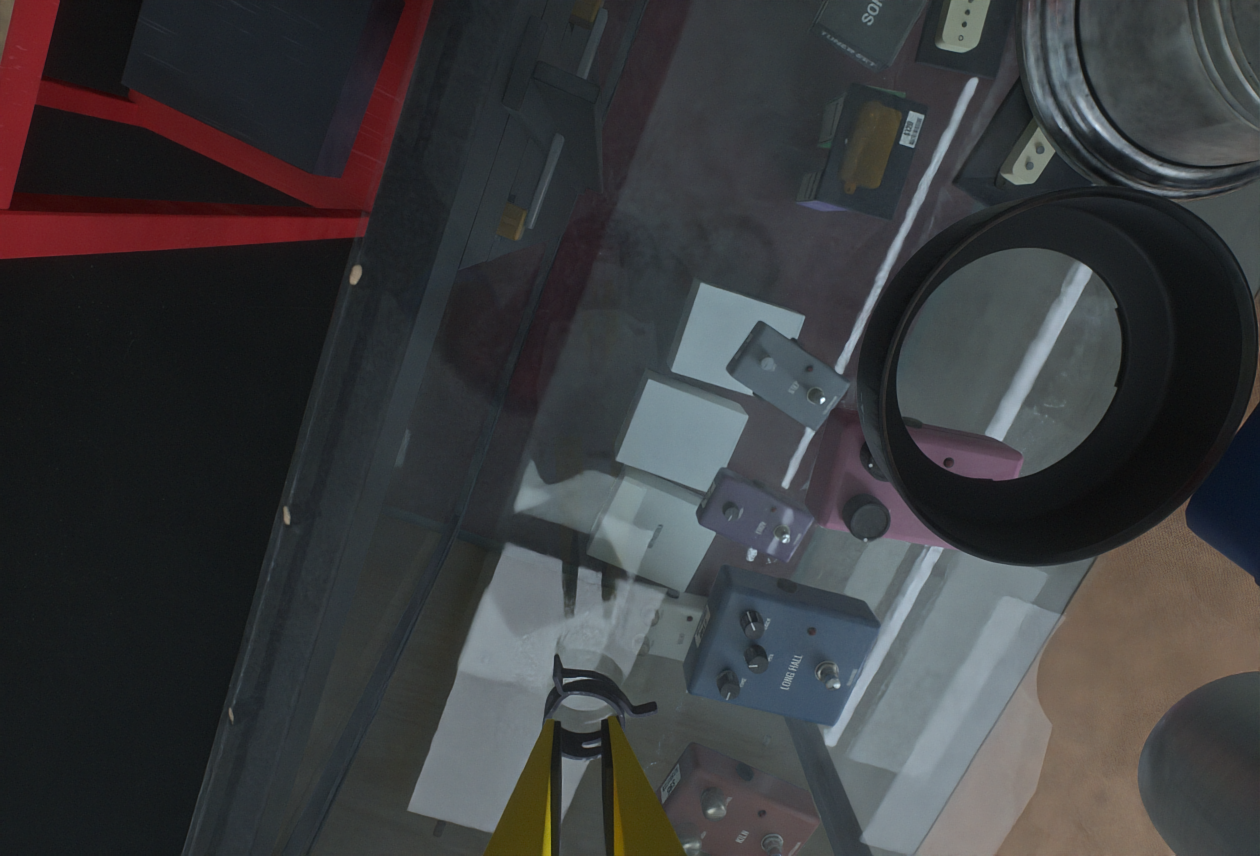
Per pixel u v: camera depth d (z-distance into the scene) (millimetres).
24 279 1082
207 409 1154
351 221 851
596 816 681
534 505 1065
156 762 1332
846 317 1015
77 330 1107
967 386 1227
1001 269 1174
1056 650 1386
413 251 210
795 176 958
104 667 1271
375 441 225
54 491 1176
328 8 789
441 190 205
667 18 895
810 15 904
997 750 1445
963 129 954
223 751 253
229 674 1290
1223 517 221
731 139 940
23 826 1352
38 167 1041
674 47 905
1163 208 182
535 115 257
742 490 721
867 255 993
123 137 1036
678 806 527
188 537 1213
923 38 639
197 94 805
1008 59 933
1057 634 1376
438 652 820
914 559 1314
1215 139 173
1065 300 1195
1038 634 1377
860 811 1471
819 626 489
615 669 924
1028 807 1492
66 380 1128
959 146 960
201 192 1063
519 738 740
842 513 457
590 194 948
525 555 1090
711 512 726
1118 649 1394
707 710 916
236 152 915
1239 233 1182
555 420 1031
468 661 826
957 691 1402
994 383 1228
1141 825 1524
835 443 458
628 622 753
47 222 384
